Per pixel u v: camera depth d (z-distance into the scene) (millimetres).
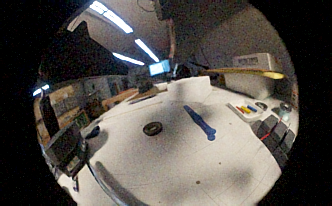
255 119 72
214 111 141
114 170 64
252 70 85
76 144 62
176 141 99
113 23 906
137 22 1297
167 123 145
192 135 102
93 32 825
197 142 88
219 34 327
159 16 229
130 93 1479
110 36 1411
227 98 177
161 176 57
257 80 102
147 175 59
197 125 118
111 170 63
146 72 7180
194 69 1178
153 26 1705
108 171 61
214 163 55
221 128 95
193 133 105
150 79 7649
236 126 86
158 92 458
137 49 3234
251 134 61
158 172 62
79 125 1364
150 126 139
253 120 73
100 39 1274
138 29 1656
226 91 227
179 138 103
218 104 162
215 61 536
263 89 95
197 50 777
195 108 175
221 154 61
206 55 646
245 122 83
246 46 182
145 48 3330
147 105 260
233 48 280
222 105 152
